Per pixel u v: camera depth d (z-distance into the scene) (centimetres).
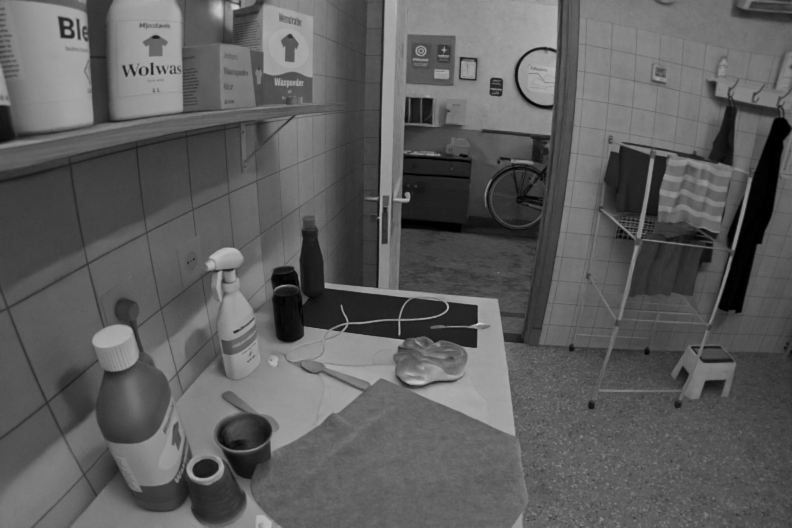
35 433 41.5
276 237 123.7
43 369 43.4
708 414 180.2
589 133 205.3
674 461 154.0
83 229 50.6
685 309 230.5
